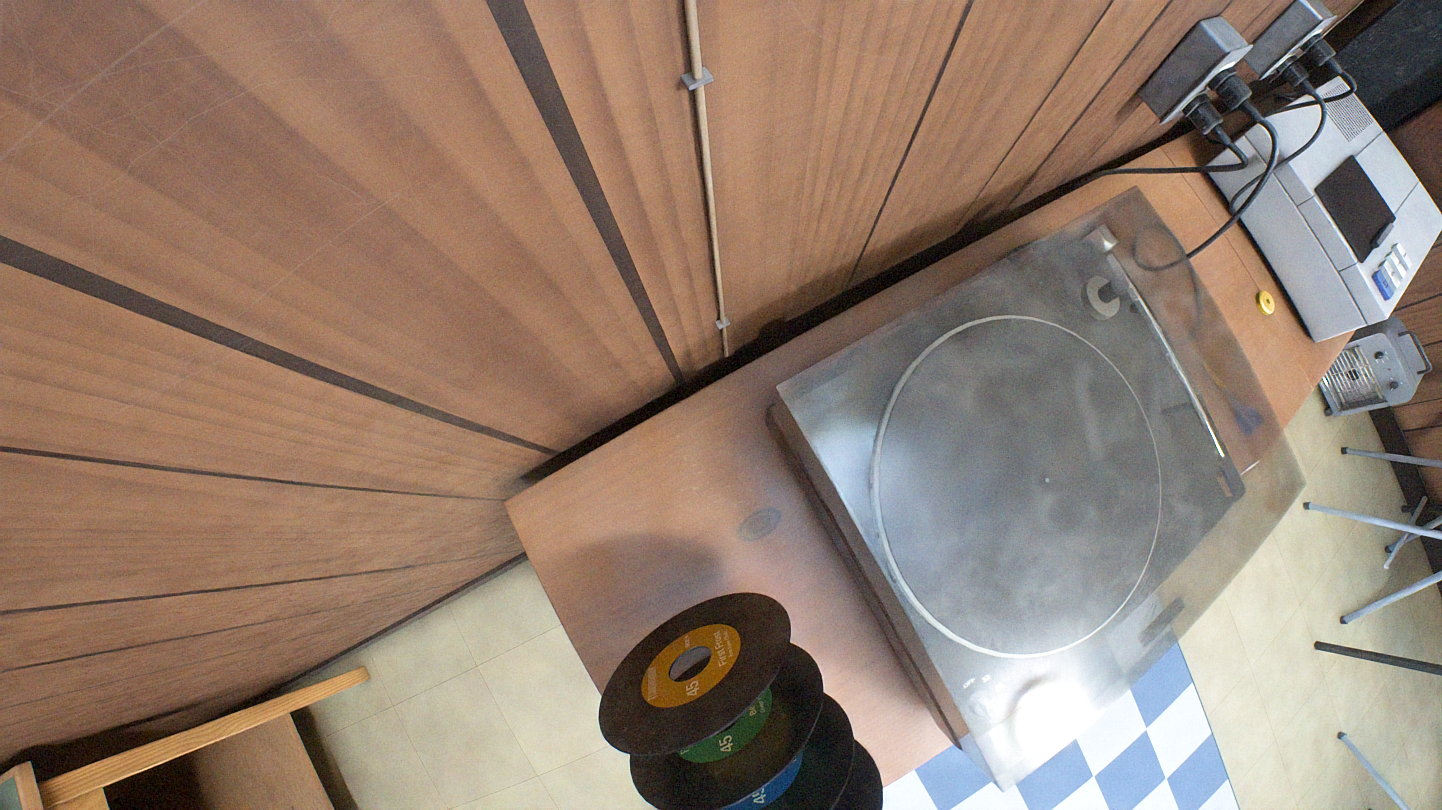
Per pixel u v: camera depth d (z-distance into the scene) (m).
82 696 0.273
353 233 0.136
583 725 0.975
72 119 0.053
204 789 0.714
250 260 0.115
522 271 0.212
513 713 0.979
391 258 0.157
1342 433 1.063
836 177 0.281
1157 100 0.349
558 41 0.120
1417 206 0.404
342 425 0.226
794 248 0.348
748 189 0.249
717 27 0.143
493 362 0.267
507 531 0.706
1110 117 0.403
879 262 0.480
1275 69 0.368
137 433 0.129
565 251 0.217
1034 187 0.508
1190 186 0.539
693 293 0.332
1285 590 0.974
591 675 0.431
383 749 0.951
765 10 0.144
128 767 0.388
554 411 0.387
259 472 0.208
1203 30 0.270
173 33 0.057
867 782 0.318
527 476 0.507
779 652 0.318
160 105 0.065
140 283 0.092
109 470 0.130
